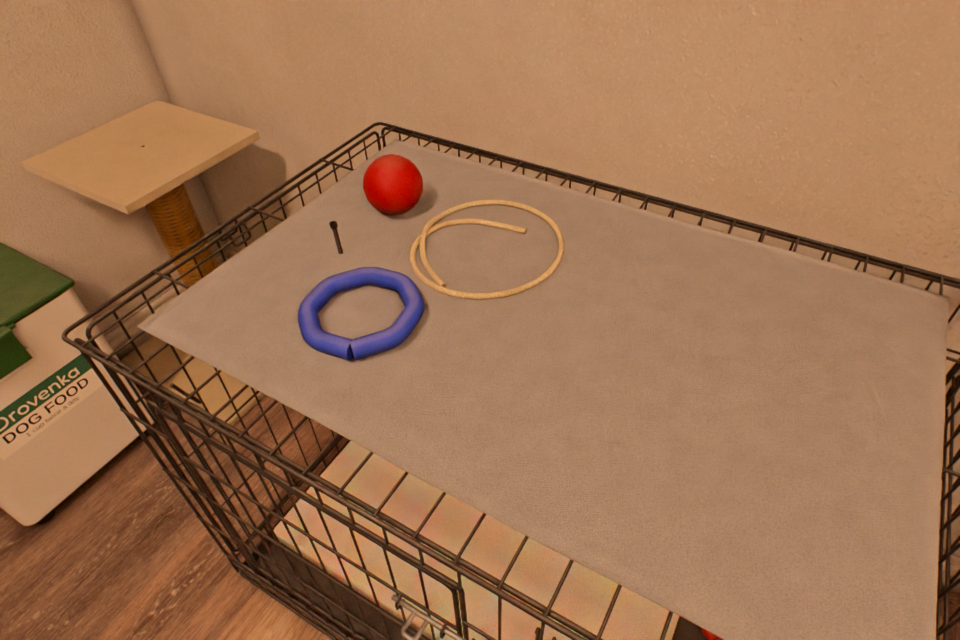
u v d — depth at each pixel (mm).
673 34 750
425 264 735
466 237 784
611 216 810
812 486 507
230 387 1405
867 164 728
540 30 835
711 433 558
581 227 793
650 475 527
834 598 442
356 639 995
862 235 782
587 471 531
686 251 752
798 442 542
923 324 646
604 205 829
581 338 649
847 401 566
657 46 768
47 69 1155
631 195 864
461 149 971
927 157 692
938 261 754
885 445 530
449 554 489
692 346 637
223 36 1168
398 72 1005
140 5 1238
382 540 558
